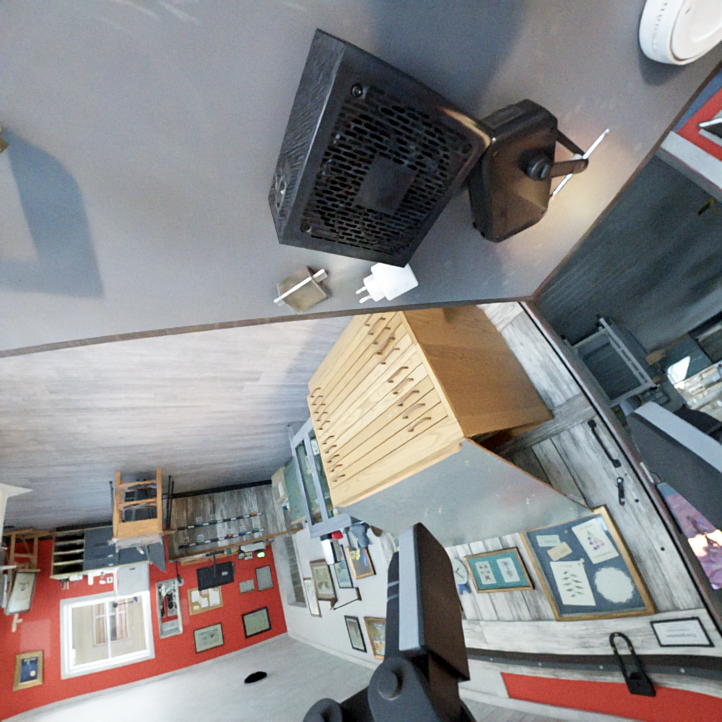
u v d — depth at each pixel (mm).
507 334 1918
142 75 182
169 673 4162
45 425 1885
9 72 148
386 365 1545
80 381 1636
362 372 1729
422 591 68
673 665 995
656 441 61
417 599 67
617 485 1324
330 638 3903
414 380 1367
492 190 300
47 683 3345
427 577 74
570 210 424
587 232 480
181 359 1754
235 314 424
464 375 1380
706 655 913
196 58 185
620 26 211
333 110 177
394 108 198
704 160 1021
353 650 3398
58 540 4299
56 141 195
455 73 237
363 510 1855
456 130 207
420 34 205
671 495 1053
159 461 3000
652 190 1576
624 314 3270
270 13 174
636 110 293
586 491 1475
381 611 2979
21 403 1619
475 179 306
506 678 1756
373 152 227
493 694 1814
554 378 1638
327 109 176
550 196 328
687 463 51
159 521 2832
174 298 368
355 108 179
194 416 2394
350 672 3097
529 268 527
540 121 243
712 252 2556
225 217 301
